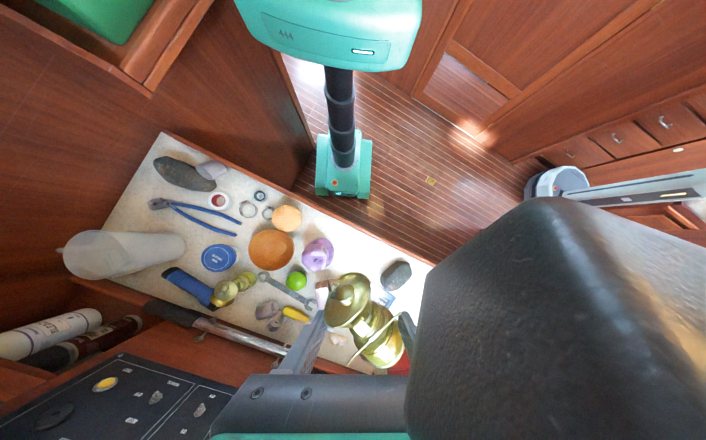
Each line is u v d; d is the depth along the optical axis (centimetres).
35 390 20.6
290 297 46.0
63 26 20.8
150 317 39.7
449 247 150.2
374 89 139.0
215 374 31.3
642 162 122.1
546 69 90.7
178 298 41.7
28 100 24.8
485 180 156.1
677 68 71.6
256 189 44.6
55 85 26.2
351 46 30.8
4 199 26.6
